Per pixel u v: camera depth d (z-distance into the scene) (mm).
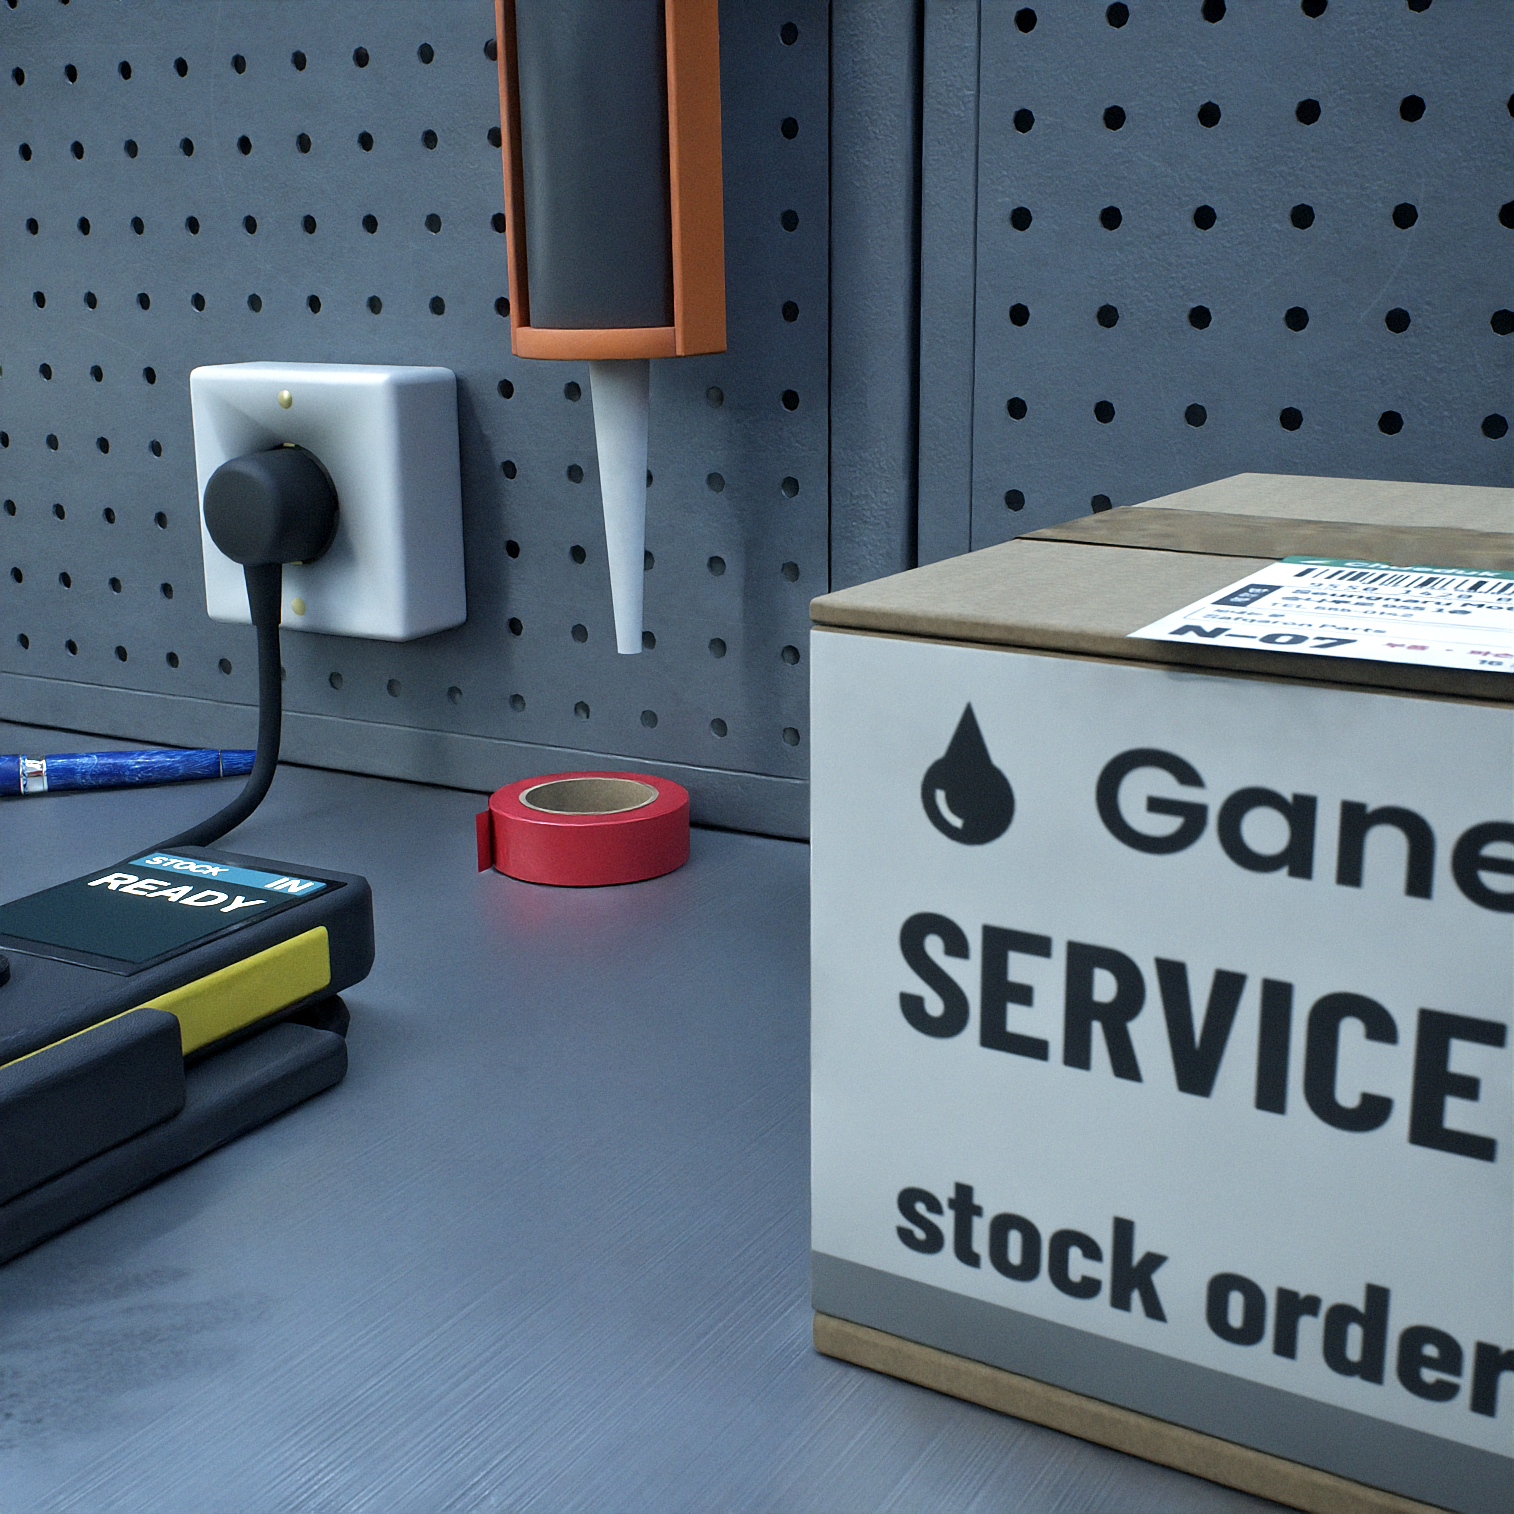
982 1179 326
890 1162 335
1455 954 276
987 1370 334
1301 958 288
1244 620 296
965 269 573
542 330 563
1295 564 343
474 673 687
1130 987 304
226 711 746
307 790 707
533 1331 361
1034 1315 326
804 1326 362
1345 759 279
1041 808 306
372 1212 405
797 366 604
